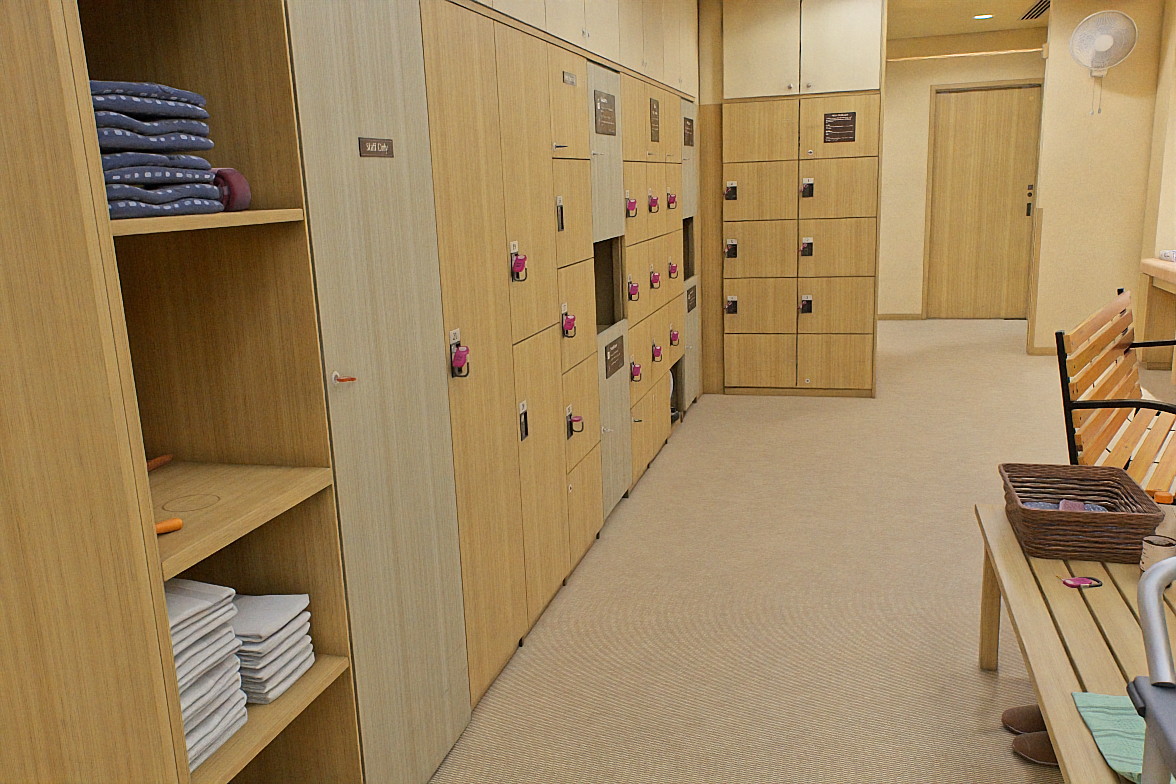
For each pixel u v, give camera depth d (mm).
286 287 1720
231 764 1528
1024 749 2249
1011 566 2257
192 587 1582
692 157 5489
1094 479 2555
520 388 2772
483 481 2511
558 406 3129
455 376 2315
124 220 1275
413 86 2074
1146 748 950
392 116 1984
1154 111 6463
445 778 2271
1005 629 2891
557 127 3054
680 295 5221
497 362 2590
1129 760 1506
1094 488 2557
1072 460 2977
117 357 1265
